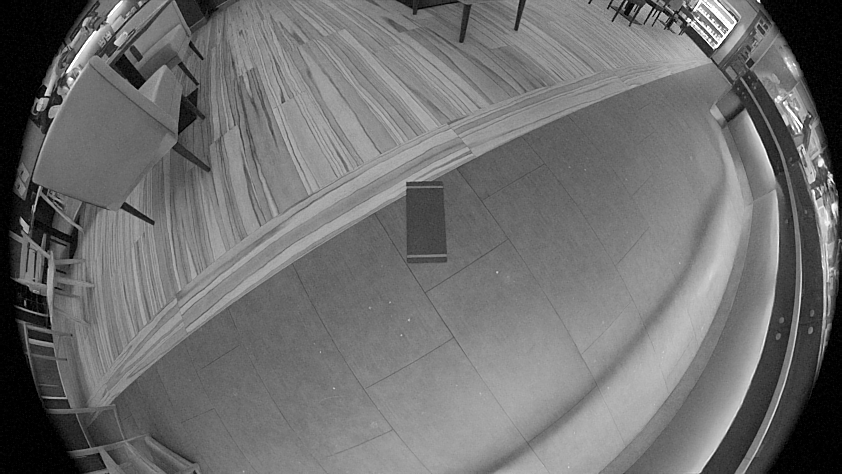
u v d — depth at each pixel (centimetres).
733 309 64.0
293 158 91.6
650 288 81.9
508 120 98.4
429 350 76.1
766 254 52.9
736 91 78.7
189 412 63.0
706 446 27.1
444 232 85.2
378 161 91.5
